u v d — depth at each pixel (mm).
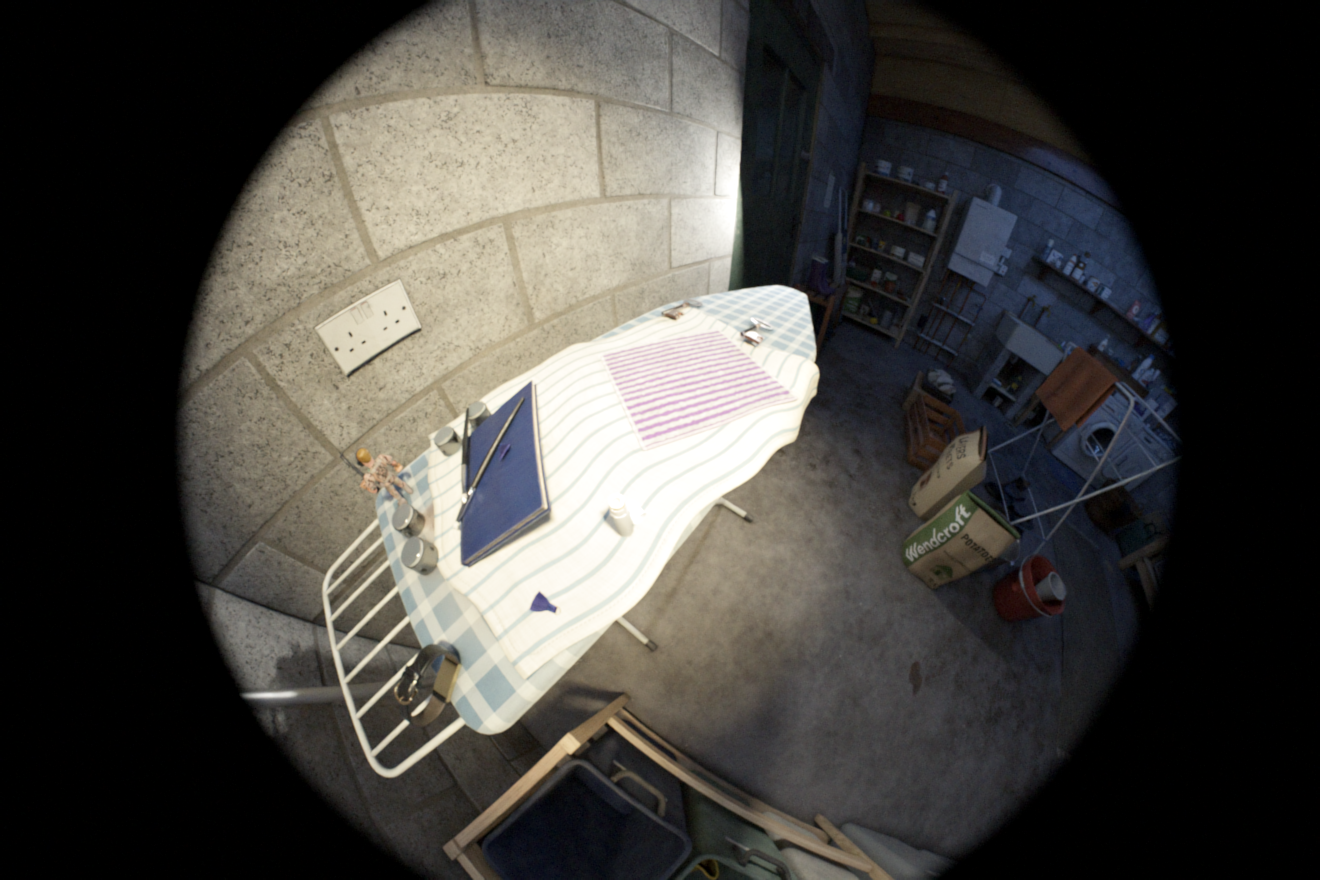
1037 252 1061
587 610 213
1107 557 682
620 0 158
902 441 1533
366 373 274
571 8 138
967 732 454
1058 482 1220
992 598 802
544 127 279
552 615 207
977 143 894
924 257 1840
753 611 942
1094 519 889
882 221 1975
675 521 274
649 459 326
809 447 1492
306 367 189
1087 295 852
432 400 396
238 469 122
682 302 649
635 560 247
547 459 324
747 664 808
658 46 268
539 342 542
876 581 975
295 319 154
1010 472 1328
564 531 263
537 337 532
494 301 414
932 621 809
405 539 236
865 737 563
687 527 276
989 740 393
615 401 391
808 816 403
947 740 463
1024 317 1452
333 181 115
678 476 310
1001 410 1865
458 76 138
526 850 169
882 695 657
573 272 516
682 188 593
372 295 232
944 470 993
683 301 636
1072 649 460
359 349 246
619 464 321
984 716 469
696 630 900
